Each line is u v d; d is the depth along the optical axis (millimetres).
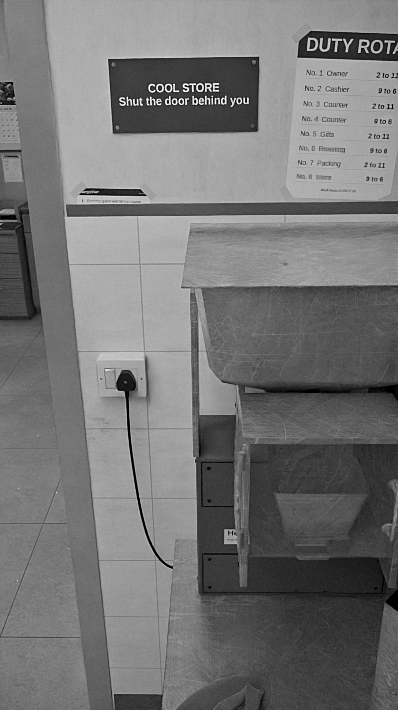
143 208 1246
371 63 1134
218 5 1103
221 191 1235
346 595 1315
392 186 1224
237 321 904
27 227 4779
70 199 1247
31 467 3074
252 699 1068
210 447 1211
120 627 1717
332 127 1180
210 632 1231
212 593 1317
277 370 948
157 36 1125
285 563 1278
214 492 1209
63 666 2019
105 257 1289
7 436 3349
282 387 1000
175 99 1164
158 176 1225
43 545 2552
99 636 1724
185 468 1498
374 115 1170
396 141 1188
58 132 1196
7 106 4865
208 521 1240
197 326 1072
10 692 1935
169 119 1179
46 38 1125
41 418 3525
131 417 1443
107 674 1785
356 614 1268
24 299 4872
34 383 3940
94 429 1459
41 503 2808
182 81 1151
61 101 1173
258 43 1126
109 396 1381
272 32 1118
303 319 899
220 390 1409
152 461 1492
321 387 999
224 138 1194
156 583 1649
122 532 1581
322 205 1236
